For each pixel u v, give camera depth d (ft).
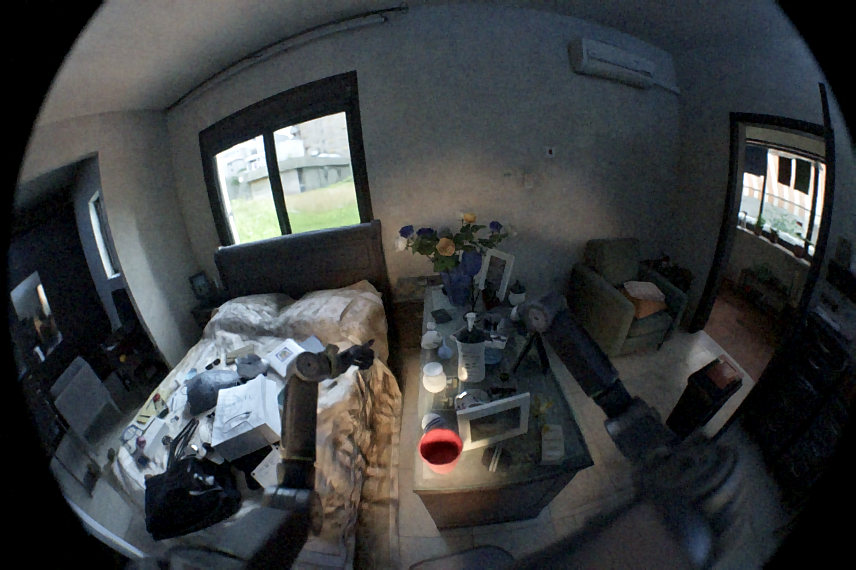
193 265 6.557
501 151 5.688
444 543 2.529
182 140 4.765
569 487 3.077
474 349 2.454
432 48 4.511
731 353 4.285
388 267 7.002
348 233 6.026
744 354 3.984
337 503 2.411
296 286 6.517
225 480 1.817
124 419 2.979
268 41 3.791
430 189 6.098
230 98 4.524
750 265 6.042
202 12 1.501
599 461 3.357
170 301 5.364
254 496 1.892
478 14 4.045
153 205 4.520
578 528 2.349
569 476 1.780
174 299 5.555
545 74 4.745
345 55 4.465
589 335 1.357
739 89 2.051
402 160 5.762
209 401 3.059
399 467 3.867
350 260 6.276
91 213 2.893
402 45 4.447
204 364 4.103
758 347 3.861
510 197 6.201
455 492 1.667
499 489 1.763
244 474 2.143
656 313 4.949
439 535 2.662
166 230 5.210
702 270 5.161
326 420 3.146
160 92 2.991
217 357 4.371
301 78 4.620
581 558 0.178
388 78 4.834
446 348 2.994
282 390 3.564
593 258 6.303
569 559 0.183
